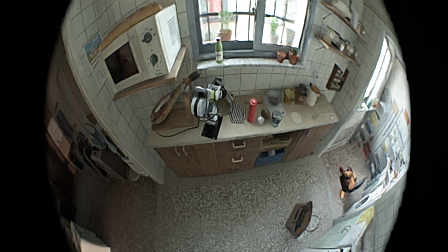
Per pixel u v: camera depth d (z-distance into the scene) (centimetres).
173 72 52.1
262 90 108.1
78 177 114.0
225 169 138.4
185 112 96.1
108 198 121.5
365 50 44.8
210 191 148.9
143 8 28.7
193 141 85.4
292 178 151.8
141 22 30.2
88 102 38.9
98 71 44.0
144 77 47.5
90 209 91.7
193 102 59.1
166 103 79.4
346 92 92.6
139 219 118.6
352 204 103.6
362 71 58.3
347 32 54.7
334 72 87.1
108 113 60.1
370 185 85.3
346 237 43.1
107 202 116.9
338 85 101.5
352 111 85.0
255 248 109.1
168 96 77.4
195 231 121.3
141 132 112.0
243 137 88.5
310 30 64.8
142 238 104.6
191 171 133.8
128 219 114.0
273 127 90.1
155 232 113.8
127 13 42.1
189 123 90.1
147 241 104.2
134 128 99.0
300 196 136.6
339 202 115.8
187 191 148.0
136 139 101.4
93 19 23.1
